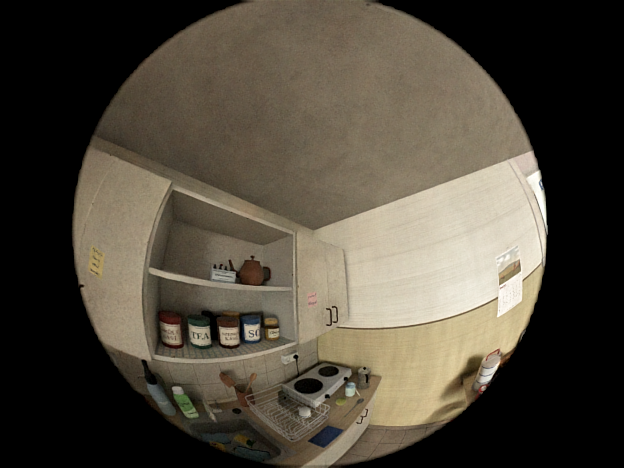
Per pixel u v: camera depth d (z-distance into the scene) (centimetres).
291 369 66.1
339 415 22.4
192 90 17.6
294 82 26.4
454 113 20.5
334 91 29.6
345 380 53.7
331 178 72.0
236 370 41.7
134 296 11.4
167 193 27.4
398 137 43.8
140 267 15.8
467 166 43.8
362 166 63.0
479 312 26.4
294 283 61.5
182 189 32.2
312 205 96.9
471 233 46.2
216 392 24.1
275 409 27.3
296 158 58.6
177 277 26.5
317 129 44.8
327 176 70.5
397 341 59.5
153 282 23.0
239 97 28.0
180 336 22.2
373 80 23.2
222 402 20.8
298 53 16.2
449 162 47.5
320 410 26.3
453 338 33.2
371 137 46.5
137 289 13.1
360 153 55.4
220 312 52.3
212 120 33.0
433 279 59.5
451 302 45.5
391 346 60.3
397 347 57.3
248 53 13.1
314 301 65.3
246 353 32.9
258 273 57.8
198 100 22.7
